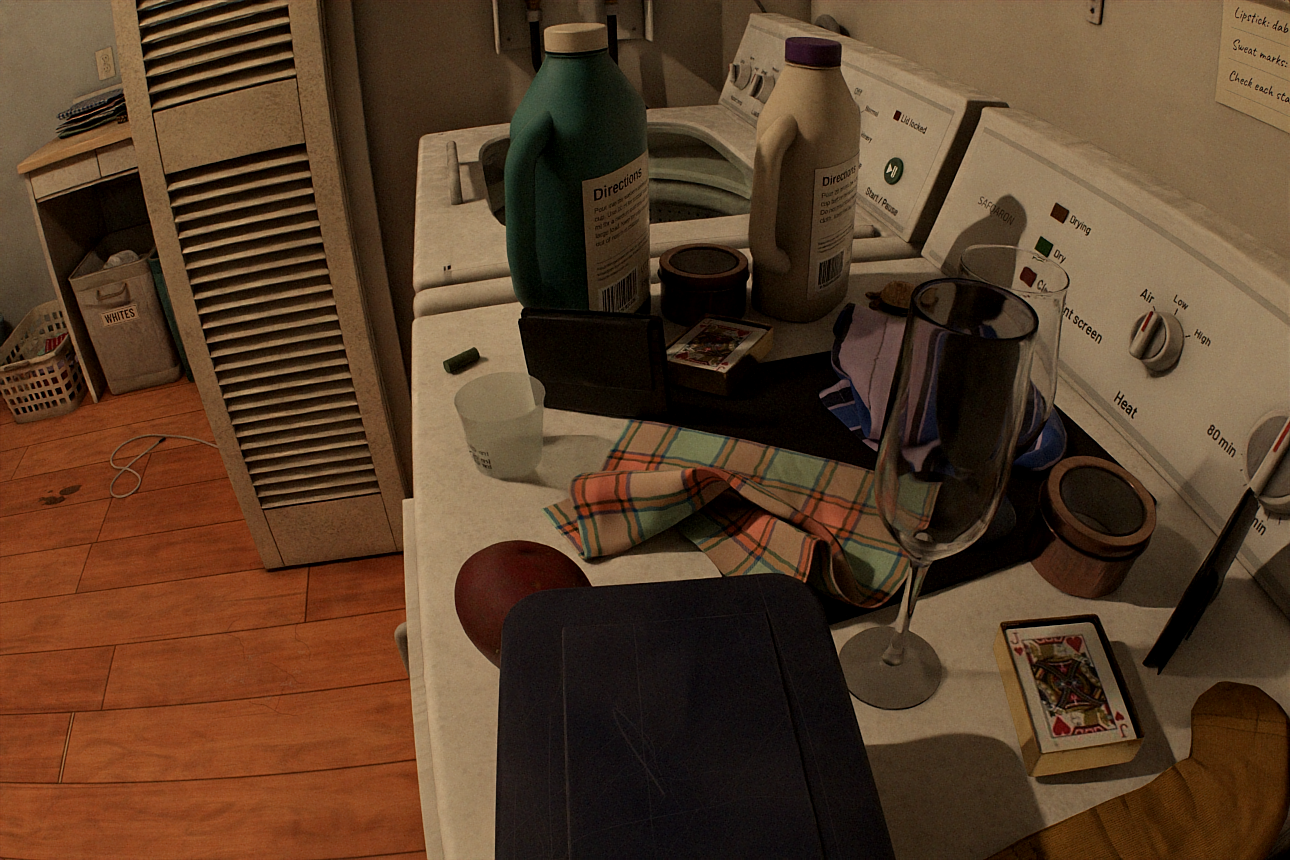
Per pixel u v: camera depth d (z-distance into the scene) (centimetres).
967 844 33.8
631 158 62.6
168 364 242.0
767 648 31.4
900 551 49.2
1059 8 80.2
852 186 70.0
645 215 67.9
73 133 200.2
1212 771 33.6
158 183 121.6
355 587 173.3
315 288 141.9
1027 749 36.4
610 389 60.7
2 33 194.9
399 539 178.8
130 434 222.6
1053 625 42.2
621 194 62.7
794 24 122.0
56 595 166.2
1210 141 64.0
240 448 156.5
